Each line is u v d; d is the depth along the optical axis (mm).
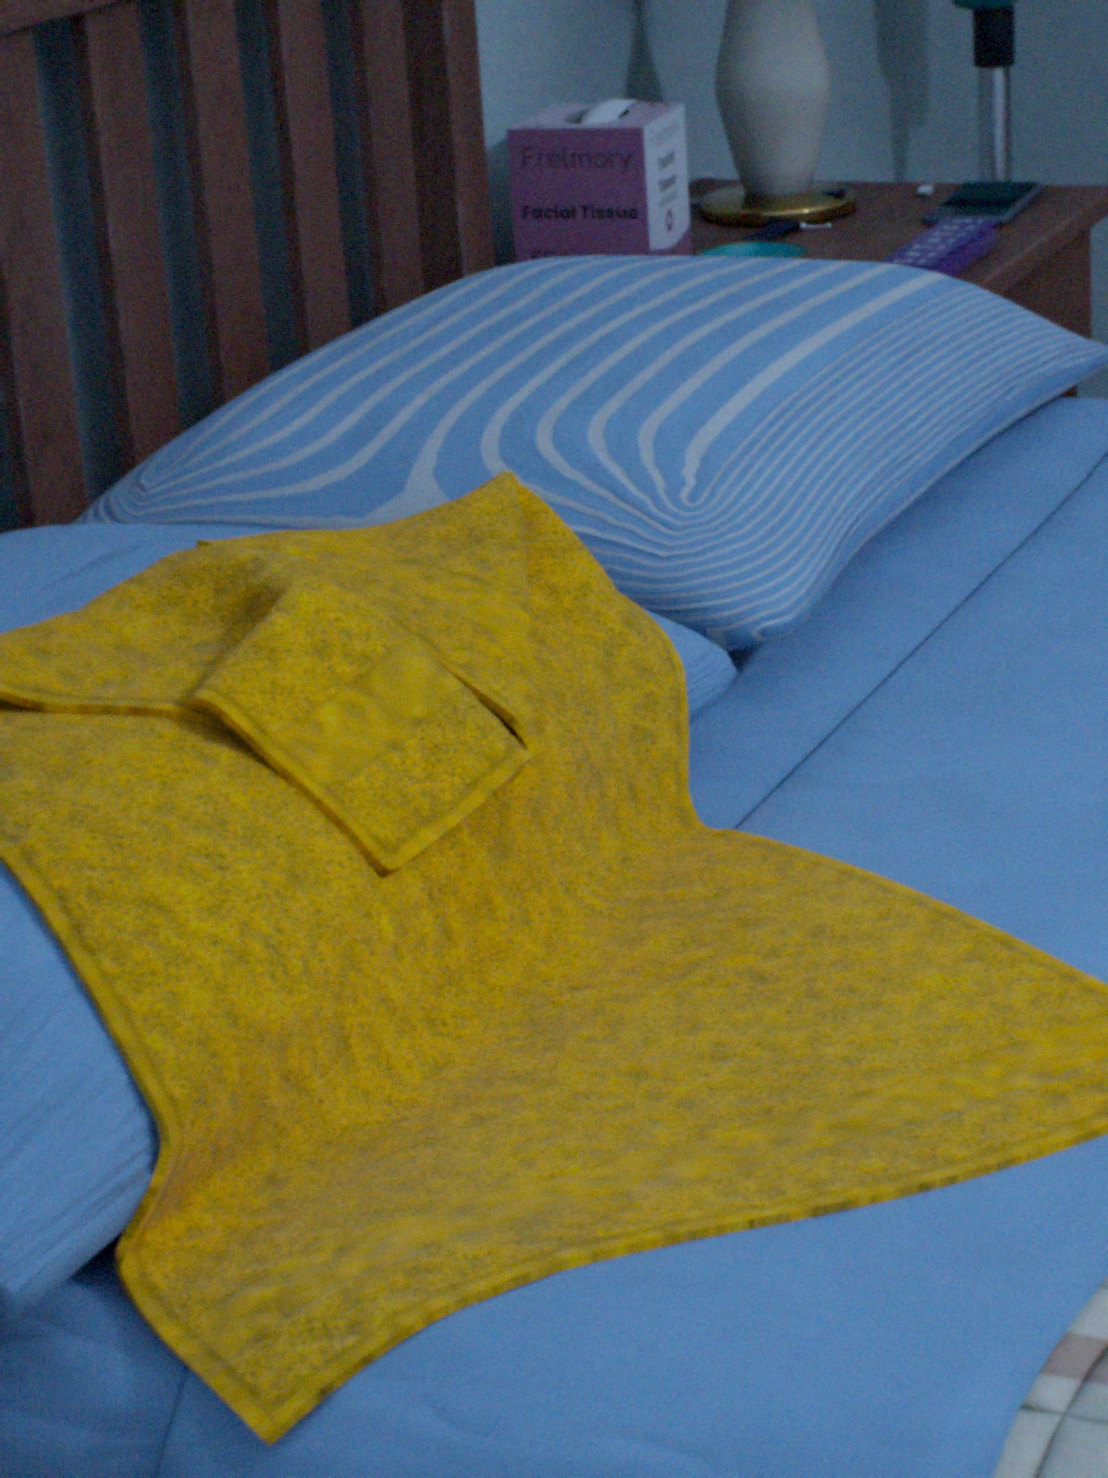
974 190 2778
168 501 1886
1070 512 2031
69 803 1292
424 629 1474
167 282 2182
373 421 1882
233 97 2154
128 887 1253
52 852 1260
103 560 1602
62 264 2064
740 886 1478
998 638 1796
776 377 1908
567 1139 1241
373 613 1438
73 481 2017
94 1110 1166
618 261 2195
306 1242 1169
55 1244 1118
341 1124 1280
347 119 2392
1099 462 2134
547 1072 1311
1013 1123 1231
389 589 1505
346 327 2326
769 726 1723
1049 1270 1117
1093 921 1415
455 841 1395
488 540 1560
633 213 2520
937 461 1978
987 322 2137
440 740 1403
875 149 3471
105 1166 1151
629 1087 1284
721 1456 1023
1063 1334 1064
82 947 1219
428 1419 1062
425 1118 1286
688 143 2994
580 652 1555
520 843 1444
